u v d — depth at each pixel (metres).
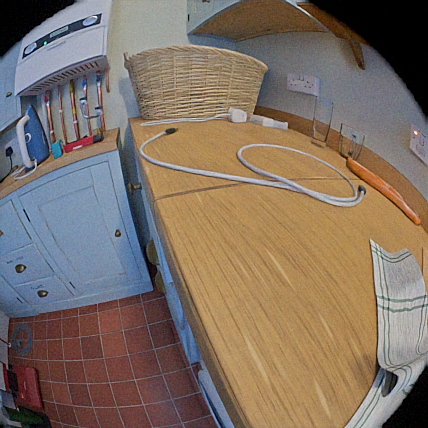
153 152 0.200
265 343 0.054
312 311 0.061
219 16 0.231
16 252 0.540
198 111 0.497
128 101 0.660
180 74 0.377
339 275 0.072
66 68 0.267
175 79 0.388
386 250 0.082
